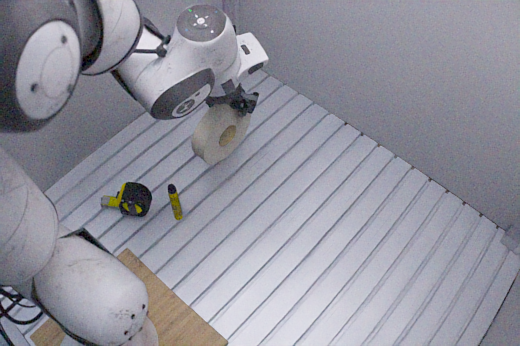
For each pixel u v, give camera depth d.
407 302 0.895
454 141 0.951
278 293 0.903
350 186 1.054
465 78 0.830
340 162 1.092
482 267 0.940
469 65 0.804
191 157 1.088
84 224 0.978
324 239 0.988
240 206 1.015
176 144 1.108
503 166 0.890
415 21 0.828
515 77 0.744
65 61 0.284
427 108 0.949
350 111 1.128
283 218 1.001
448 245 0.972
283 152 1.103
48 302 0.483
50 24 0.267
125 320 0.485
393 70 0.949
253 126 1.147
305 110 1.195
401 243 0.973
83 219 0.980
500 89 0.785
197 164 1.076
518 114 0.787
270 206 1.017
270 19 1.107
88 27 0.386
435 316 0.877
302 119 1.165
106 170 1.058
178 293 0.894
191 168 1.069
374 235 0.983
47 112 0.292
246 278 0.919
